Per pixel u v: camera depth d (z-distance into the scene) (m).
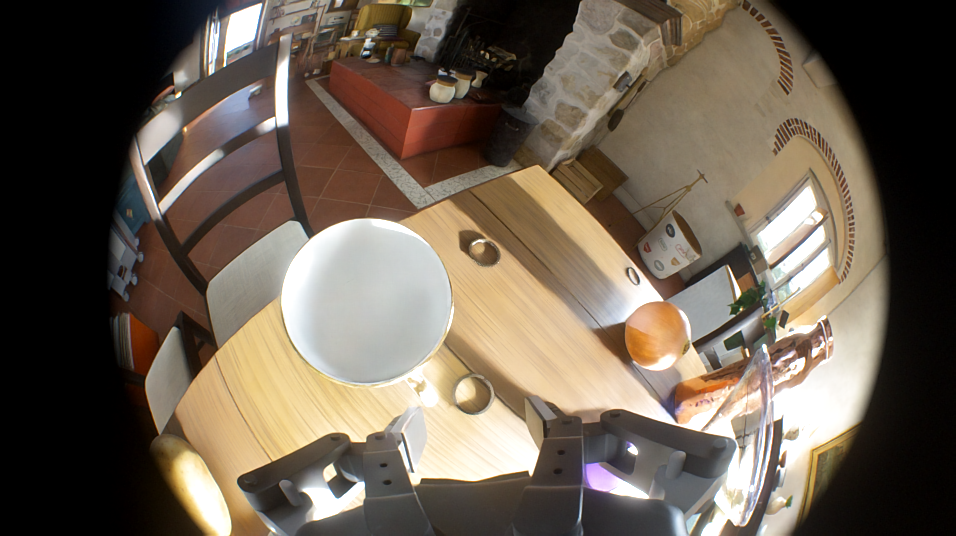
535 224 0.280
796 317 1.044
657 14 0.400
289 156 0.316
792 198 0.872
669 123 1.554
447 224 0.225
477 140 1.720
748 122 0.885
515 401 0.171
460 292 0.197
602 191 2.005
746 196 1.383
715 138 1.291
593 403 0.197
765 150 0.885
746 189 1.348
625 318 0.273
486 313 0.198
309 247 0.109
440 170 1.386
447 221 0.227
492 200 0.269
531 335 0.206
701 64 0.875
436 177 1.340
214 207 0.559
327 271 0.132
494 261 0.227
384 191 1.135
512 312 0.209
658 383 0.248
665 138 1.677
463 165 1.501
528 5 1.210
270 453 0.069
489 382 0.168
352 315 0.146
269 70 0.129
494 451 0.144
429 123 1.192
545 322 0.219
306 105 1.193
